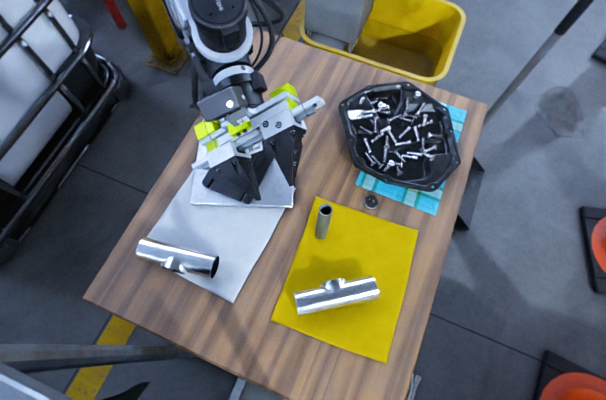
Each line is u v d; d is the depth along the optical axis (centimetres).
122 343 130.1
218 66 44.5
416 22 151.5
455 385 125.5
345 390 69.3
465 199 151.6
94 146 160.8
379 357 71.2
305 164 87.6
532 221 148.2
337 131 91.1
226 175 46.7
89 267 140.5
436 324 133.0
